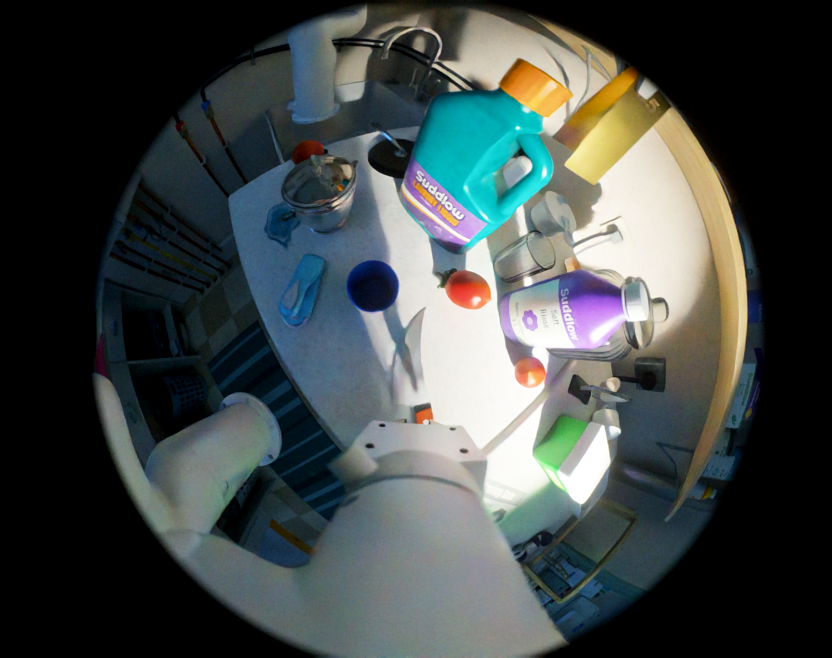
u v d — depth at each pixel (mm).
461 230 250
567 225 329
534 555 1770
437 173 189
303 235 252
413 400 288
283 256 243
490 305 339
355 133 653
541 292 244
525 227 378
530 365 292
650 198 193
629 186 226
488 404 333
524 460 361
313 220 201
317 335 259
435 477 69
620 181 239
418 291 303
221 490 82
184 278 646
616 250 361
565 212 336
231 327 936
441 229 272
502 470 343
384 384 284
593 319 178
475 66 224
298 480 1014
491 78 245
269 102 237
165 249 363
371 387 279
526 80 53
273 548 809
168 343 574
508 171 352
